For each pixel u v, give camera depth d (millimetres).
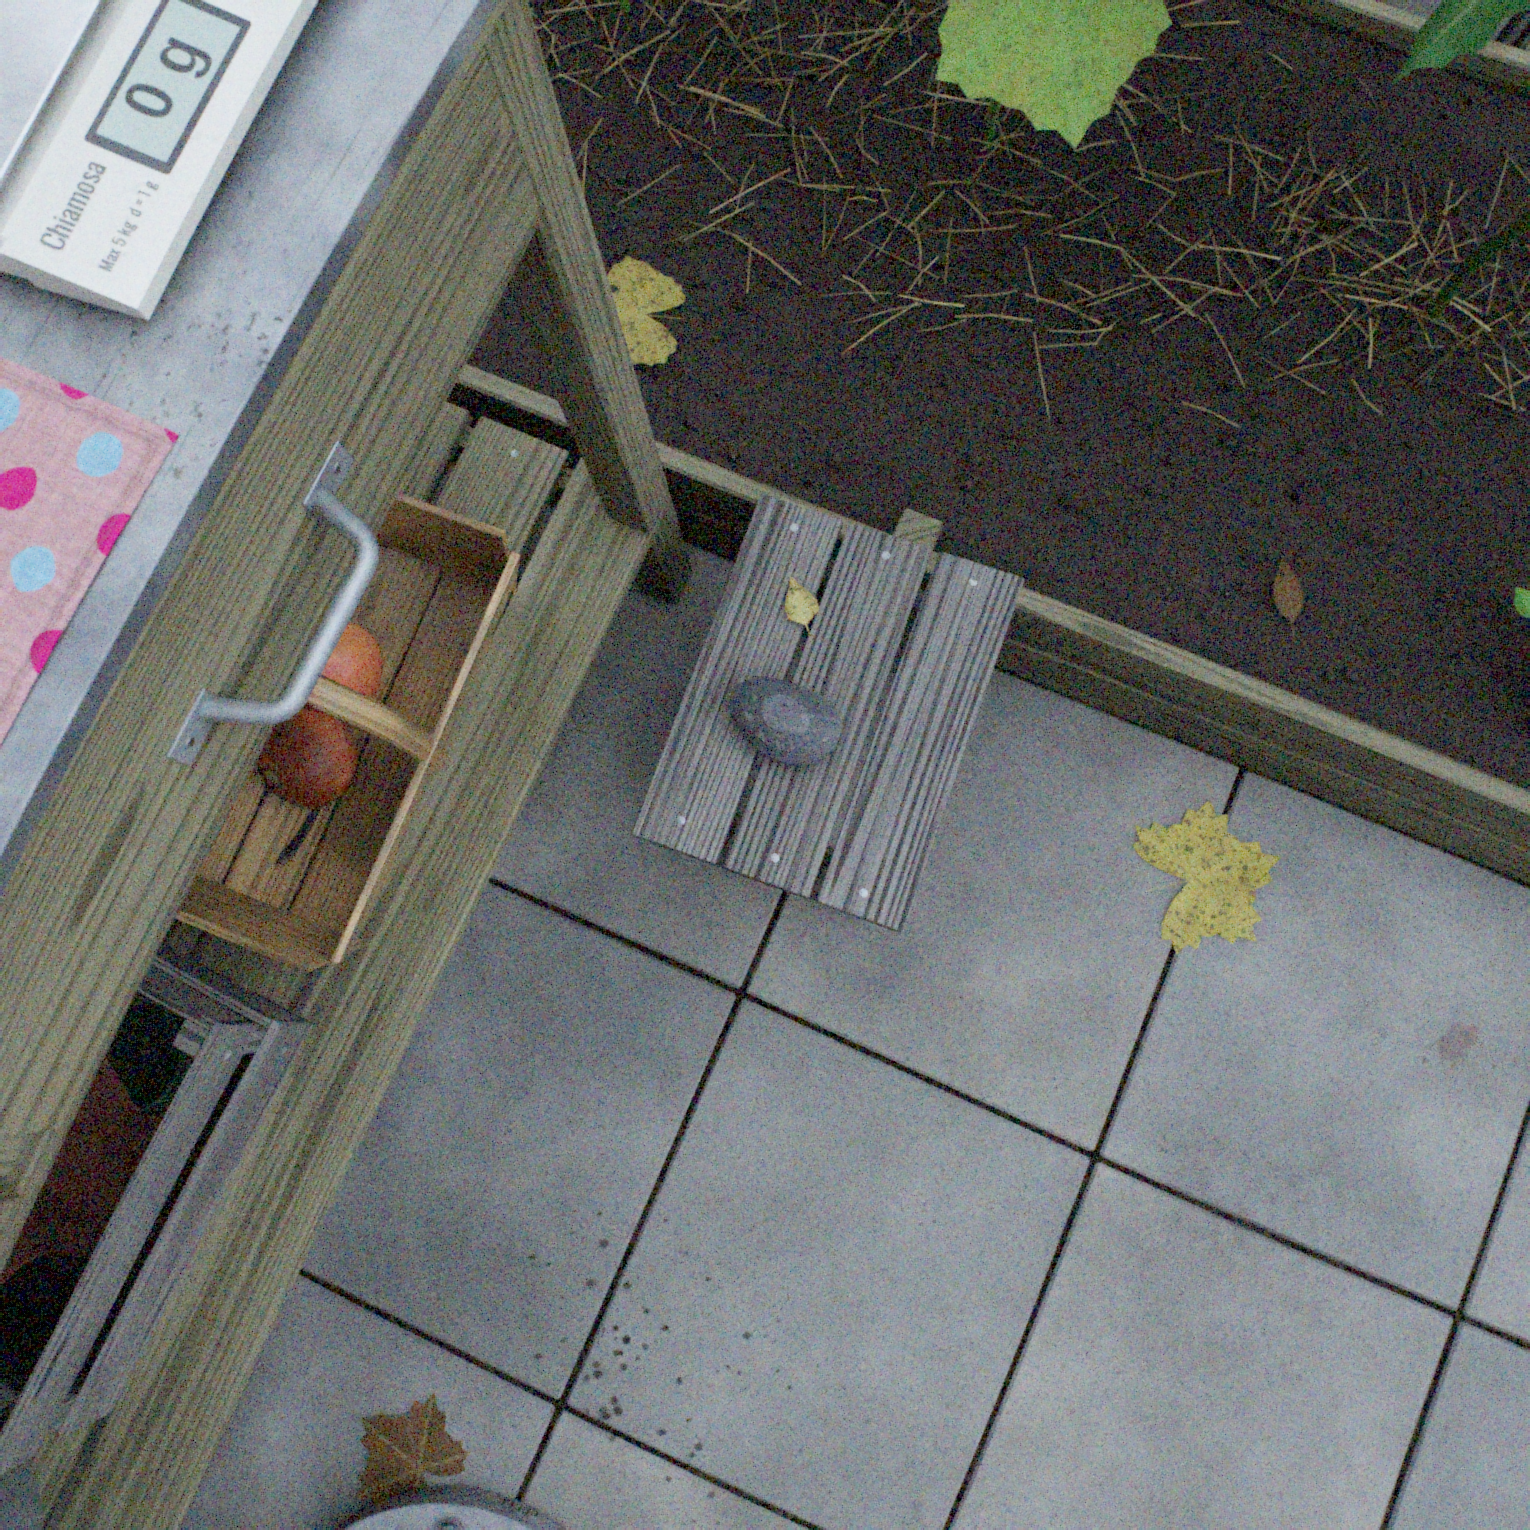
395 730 932
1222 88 1293
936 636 1058
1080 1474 1177
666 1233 1240
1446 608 1170
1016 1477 1180
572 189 722
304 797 1042
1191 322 1237
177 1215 985
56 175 483
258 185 514
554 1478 1198
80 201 484
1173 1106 1241
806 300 1266
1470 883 1270
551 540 1160
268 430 526
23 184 479
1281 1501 1162
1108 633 1149
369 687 1070
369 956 1090
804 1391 1204
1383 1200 1213
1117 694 1267
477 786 1116
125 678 495
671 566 1276
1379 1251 1203
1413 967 1256
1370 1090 1234
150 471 489
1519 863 1225
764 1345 1214
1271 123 1282
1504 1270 1193
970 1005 1269
